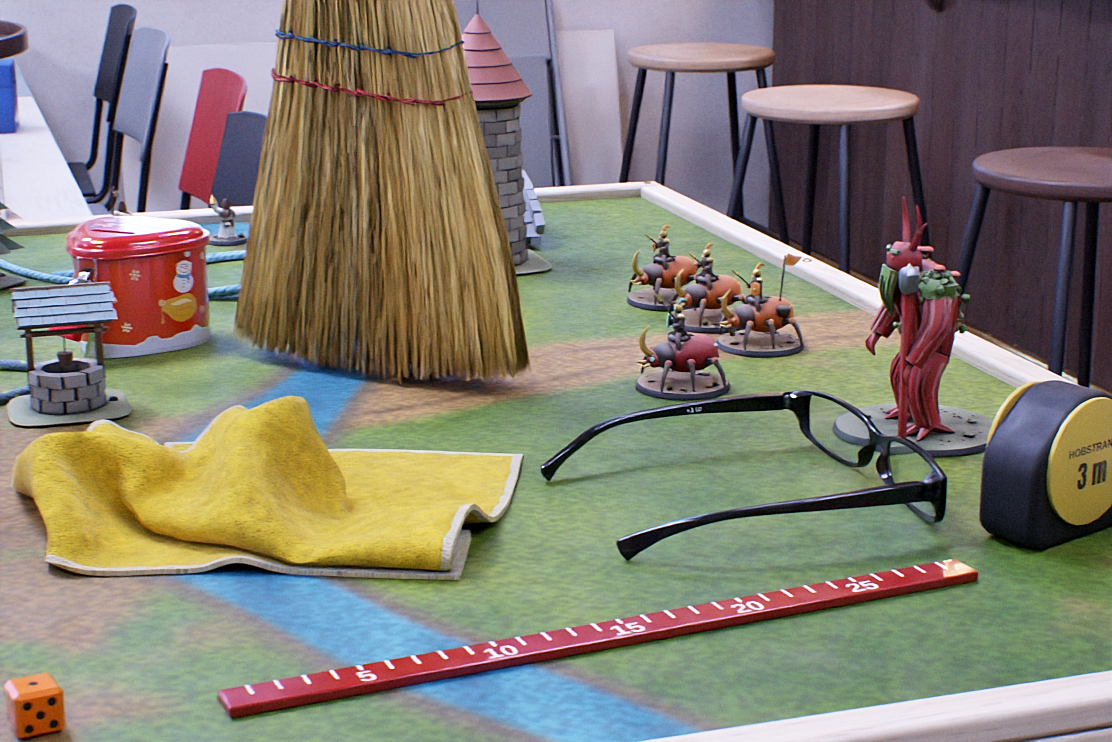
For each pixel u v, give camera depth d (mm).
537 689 683
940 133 4206
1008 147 3947
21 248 1268
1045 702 653
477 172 1007
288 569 786
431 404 1014
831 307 1210
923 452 840
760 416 992
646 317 1187
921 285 926
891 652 713
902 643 720
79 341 1079
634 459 926
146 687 686
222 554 796
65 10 4458
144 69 3769
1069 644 719
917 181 3754
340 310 1055
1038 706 651
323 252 1052
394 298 1037
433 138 1009
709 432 966
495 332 1020
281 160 1057
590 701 674
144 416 995
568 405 1011
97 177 4576
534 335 1147
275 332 1081
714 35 4953
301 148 1048
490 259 1014
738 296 1160
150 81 3717
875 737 633
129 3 4497
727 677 692
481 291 1016
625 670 698
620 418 914
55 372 1010
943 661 705
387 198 1026
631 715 663
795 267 1292
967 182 4115
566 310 1205
